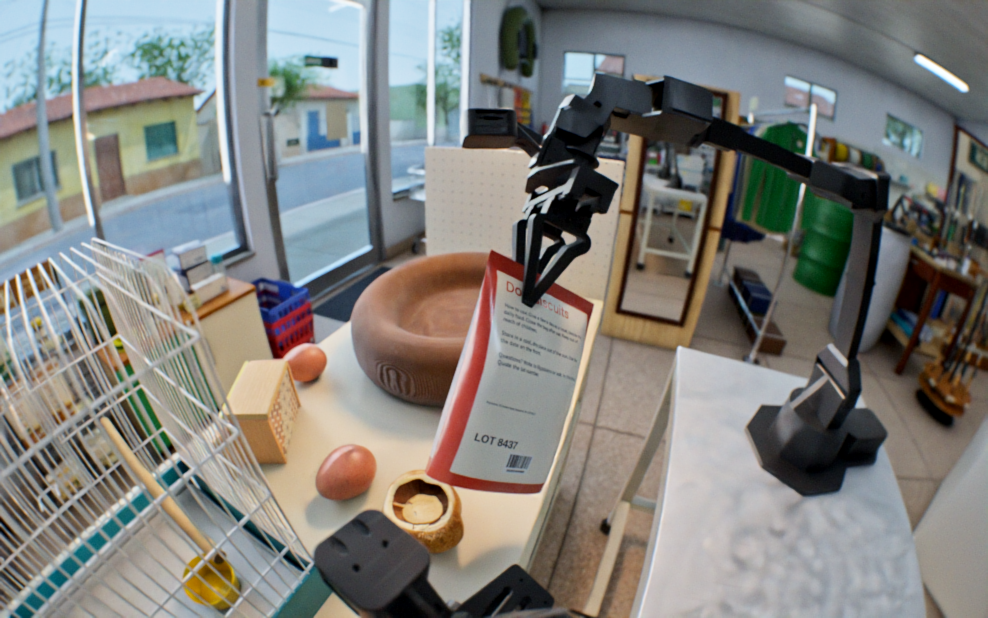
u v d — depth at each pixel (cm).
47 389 72.4
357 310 59.3
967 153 109.1
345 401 54.4
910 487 85.0
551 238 37.4
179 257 132.3
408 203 327.0
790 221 173.2
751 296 218.9
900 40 191.3
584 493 119.4
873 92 354.8
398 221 318.8
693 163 156.1
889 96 337.9
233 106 152.4
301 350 55.7
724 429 51.8
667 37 496.9
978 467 37.9
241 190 173.2
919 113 310.1
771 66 438.8
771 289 284.4
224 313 135.6
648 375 179.5
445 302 73.8
